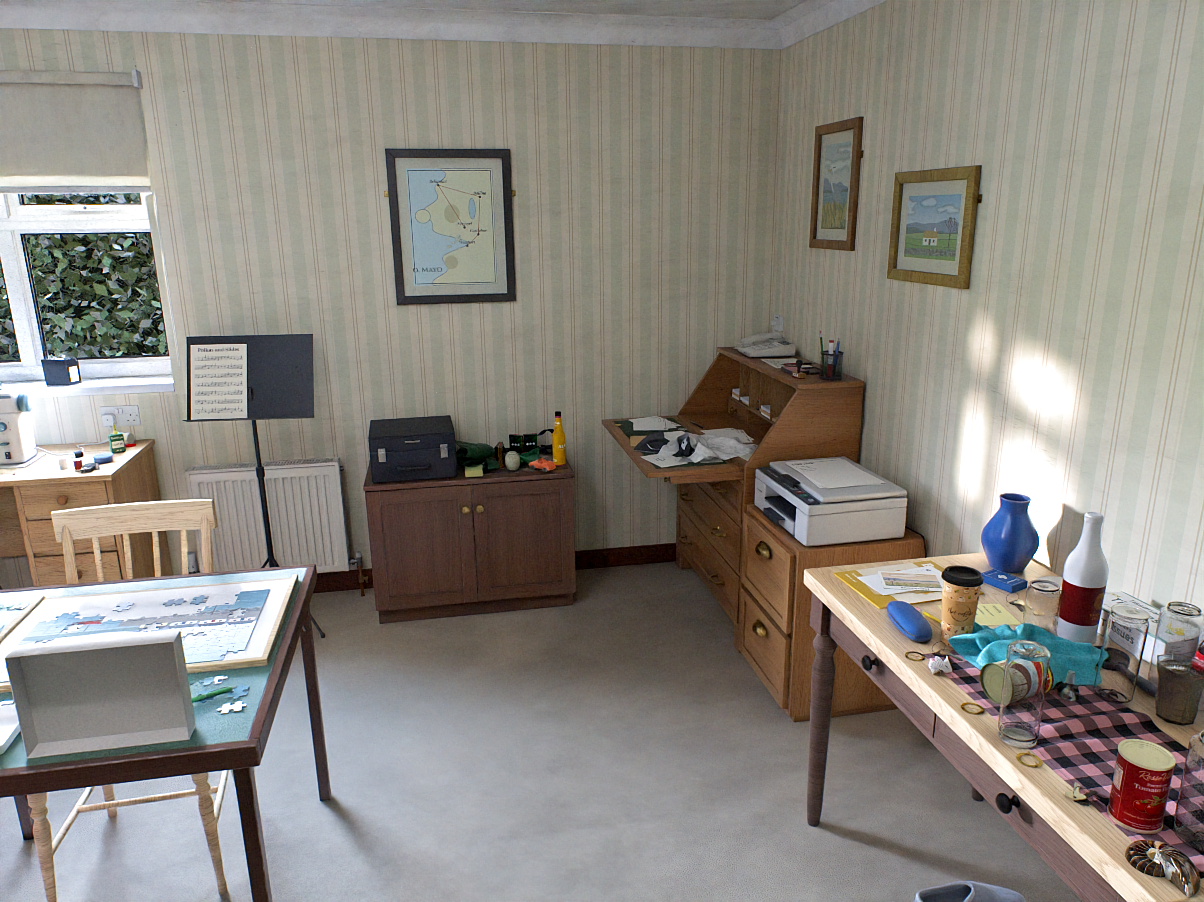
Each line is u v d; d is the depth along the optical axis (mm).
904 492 2726
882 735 2790
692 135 3682
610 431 3678
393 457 3389
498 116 3509
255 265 3479
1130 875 1191
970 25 2408
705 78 3629
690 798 2499
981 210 2412
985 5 2339
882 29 2864
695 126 3674
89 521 2287
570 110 3557
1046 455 2215
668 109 3633
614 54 3533
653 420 3817
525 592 3623
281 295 3528
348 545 3806
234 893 2165
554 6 3263
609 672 3190
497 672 3198
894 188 2814
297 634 2021
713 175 3745
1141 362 1897
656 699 3009
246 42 3263
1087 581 1776
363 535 3868
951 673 1713
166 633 1548
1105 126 1954
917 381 2791
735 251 3855
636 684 3107
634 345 3879
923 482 2794
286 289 3526
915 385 2804
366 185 3480
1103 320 1997
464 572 3545
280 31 3269
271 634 1934
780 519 2823
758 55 3647
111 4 3102
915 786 2541
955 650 1798
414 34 3361
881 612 1978
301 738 2805
